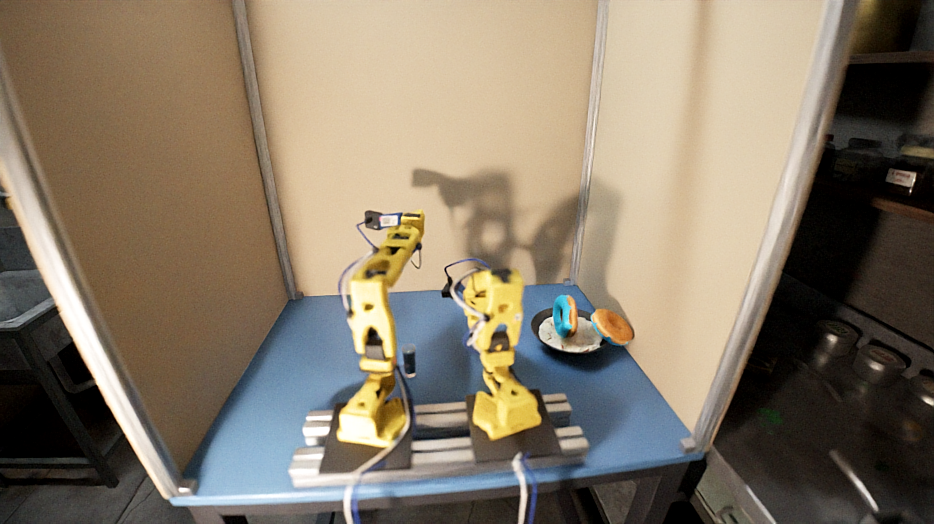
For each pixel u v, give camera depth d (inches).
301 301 40.37
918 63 24.47
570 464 22.14
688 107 23.16
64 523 46.95
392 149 36.18
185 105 23.36
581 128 37.14
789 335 37.40
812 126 14.53
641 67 28.08
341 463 20.38
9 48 12.12
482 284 22.25
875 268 34.06
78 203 15.35
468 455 21.20
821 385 30.43
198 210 24.71
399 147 36.17
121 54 17.79
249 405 26.43
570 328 29.92
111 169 17.28
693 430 22.59
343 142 35.45
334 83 33.31
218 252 27.06
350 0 30.81
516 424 21.61
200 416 23.47
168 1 21.34
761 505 21.25
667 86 25.12
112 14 17.06
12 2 12.08
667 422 24.84
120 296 17.59
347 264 40.47
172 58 21.94
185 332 22.66
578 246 41.69
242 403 26.58
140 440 17.74
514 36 33.23
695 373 23.51
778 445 25.17
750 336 18.84
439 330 35.46
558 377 29.36
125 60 18.08
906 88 30.24
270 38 31.29
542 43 33.68
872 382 30.11
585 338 31.75
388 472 21.10
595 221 37.93
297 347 32.92
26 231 13.02
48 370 44.21
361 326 22.06
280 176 36.08
